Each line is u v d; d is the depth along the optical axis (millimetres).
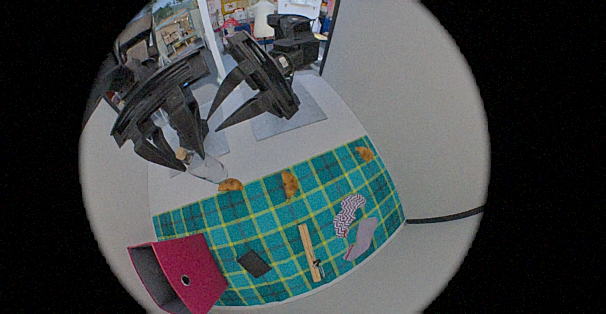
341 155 543
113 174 175
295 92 672
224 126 142
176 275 138
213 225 412
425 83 182
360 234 408
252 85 231
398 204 453
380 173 515
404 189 431
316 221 437
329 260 374
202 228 401
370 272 279
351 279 303
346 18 299
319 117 607
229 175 494
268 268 351
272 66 132
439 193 217
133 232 196
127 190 259
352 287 252
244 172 501
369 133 590
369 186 491
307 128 589
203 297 149
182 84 77
